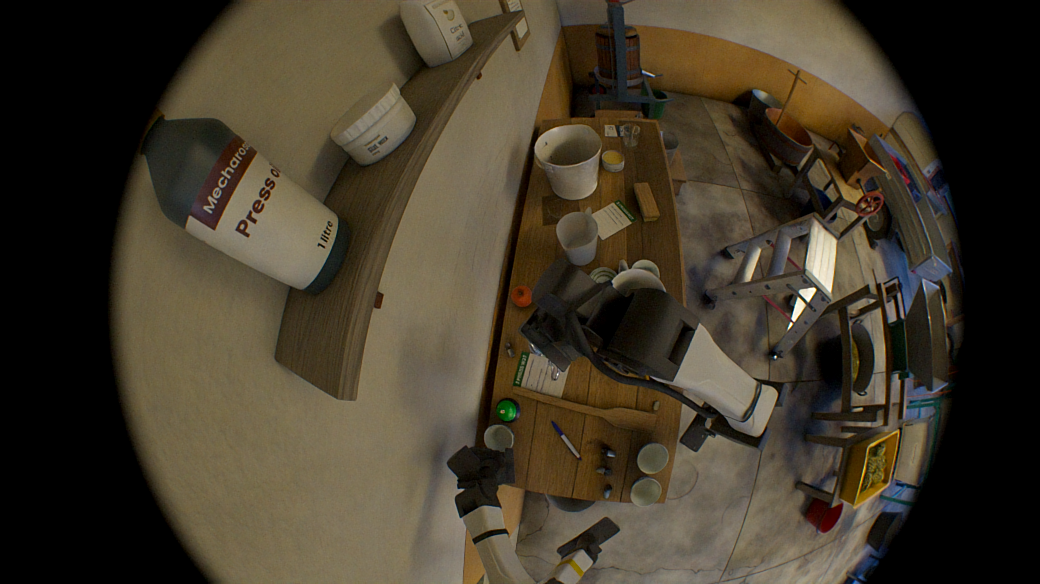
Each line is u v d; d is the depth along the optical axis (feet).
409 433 1.452
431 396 1.715
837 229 4.162
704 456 3.943
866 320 3.233
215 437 0.309
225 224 0.263
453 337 2.001
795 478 2.999
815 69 2.660
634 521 3.846
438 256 1.736
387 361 1.299
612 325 0.878
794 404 3.609
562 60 5.647
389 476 1.212
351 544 0.772
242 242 0.325
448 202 1.772
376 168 0.750
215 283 0.384
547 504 4.354
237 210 0.279
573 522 4.113
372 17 0.608
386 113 0.637
